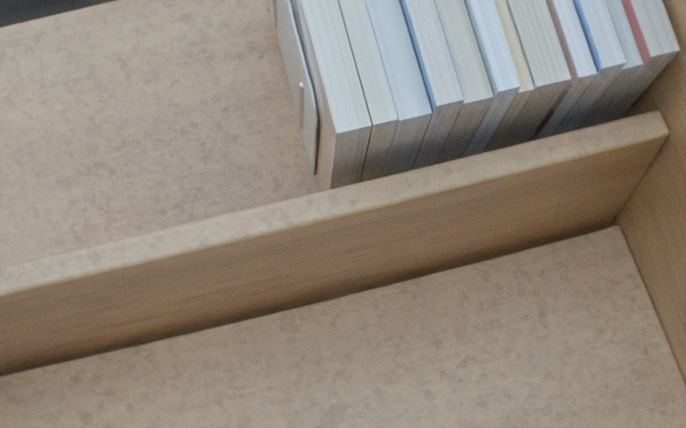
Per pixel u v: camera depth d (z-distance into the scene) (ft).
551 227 2.258
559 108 1.961
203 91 2.372
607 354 2.173
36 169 2.301
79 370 2.169
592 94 1.928
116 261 1.827
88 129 2.333
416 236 2.075
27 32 2.388
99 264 1.824
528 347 2.185
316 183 2.327
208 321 2.222
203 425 2.108
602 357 2.170
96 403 2.132
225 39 2.408
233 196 2.309
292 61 2.152
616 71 1.827
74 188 2.294
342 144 1.816
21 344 2.059
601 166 2.001
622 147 1.941
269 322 2.222
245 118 2.360
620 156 1.980
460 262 2.308
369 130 1.779
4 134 2.319
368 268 2.176
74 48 2.383
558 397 2.128
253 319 2.227
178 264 1.879
